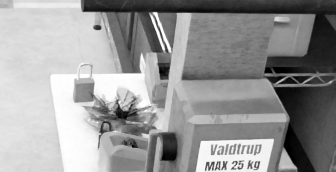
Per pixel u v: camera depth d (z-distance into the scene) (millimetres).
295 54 1989
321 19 2184
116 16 2902
